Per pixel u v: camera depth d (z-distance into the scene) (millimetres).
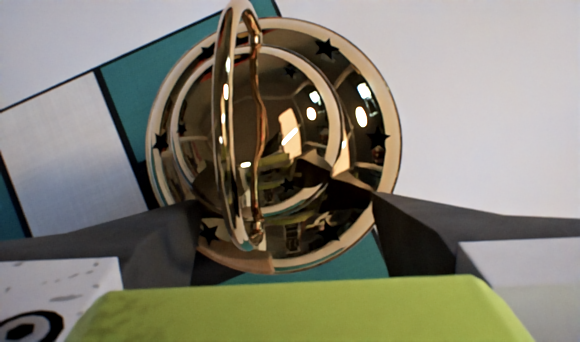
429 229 78
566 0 215
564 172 212
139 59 225
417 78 218
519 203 212
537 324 57
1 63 233
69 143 226
